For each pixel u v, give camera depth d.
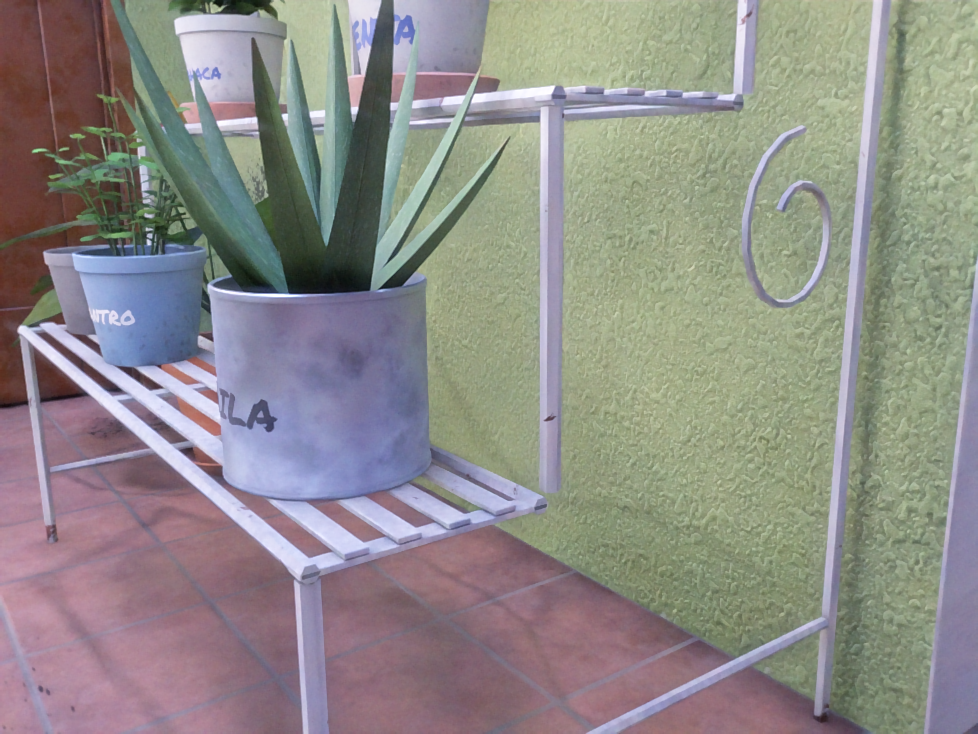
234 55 1.056
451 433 1.330
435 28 0.716
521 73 1.080
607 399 1.037
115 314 0.912
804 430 0.823
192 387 0.864
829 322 0.786
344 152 0.620
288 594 1.075
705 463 0.928
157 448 0.681
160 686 0.891
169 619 1.020
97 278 0.903
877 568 0.783
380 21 0.419
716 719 0.831
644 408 0.989
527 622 1.004
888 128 0.719
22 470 1.516
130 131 1.893
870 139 0.707
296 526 1.273
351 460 0.561
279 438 0.555
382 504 1.350
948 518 0.726
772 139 0.807
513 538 1.225
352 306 0.541
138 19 1.864
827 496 0.813
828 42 0.751
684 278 0.915
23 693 0.884
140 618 1.023
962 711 0.802
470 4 0.726
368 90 0.444
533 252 1.110
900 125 0.711
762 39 0.802
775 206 0.815
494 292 1.190
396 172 0.607
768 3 0.792
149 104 1.906
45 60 1.825
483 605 1.043
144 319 0.916
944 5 0.671
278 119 0.462
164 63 1.909
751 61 0.607
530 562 1.152
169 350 0.940
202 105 0.614
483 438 1.262
